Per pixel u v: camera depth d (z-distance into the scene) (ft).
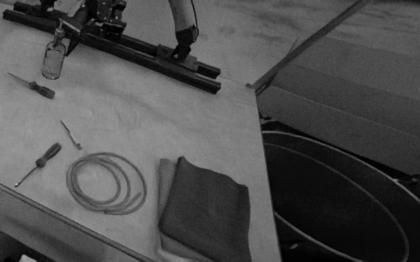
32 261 1.858
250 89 3.329
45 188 2.358
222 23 10.255
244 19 10.561
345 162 3.411
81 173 2.458
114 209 2.186
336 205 3.529
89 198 2.238
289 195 3.978
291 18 10.673
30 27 4.024
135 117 2.917
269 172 4.075
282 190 4.041
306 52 5.667
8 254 4.559
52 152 2.491
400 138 4.585
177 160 2.569
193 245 1.908
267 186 2.397
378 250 3.038
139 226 2.146
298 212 3.892
